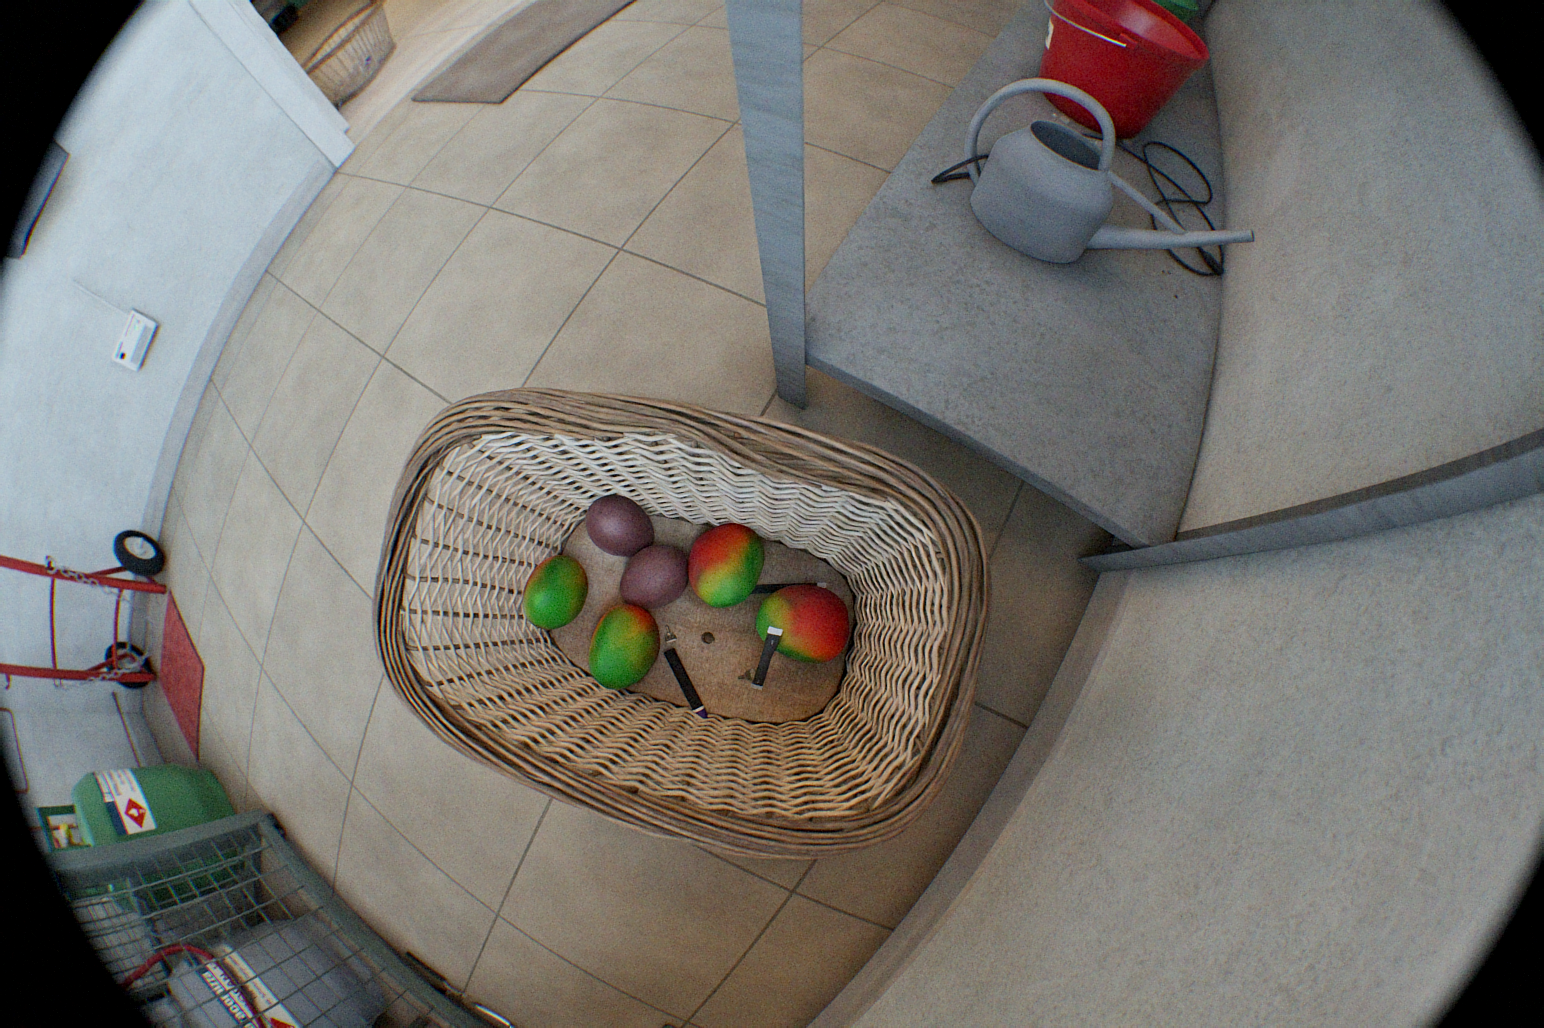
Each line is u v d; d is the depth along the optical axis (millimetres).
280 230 671
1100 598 511
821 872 490
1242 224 444
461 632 399
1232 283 453
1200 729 275
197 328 561
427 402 596
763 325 597
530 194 653
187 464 611
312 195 705
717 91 681
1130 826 284
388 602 328
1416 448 148
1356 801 114
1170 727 309
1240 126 461
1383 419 184
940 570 347
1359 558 185
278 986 221
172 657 530
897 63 691
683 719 463
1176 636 360
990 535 549
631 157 657
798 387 519
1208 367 432
